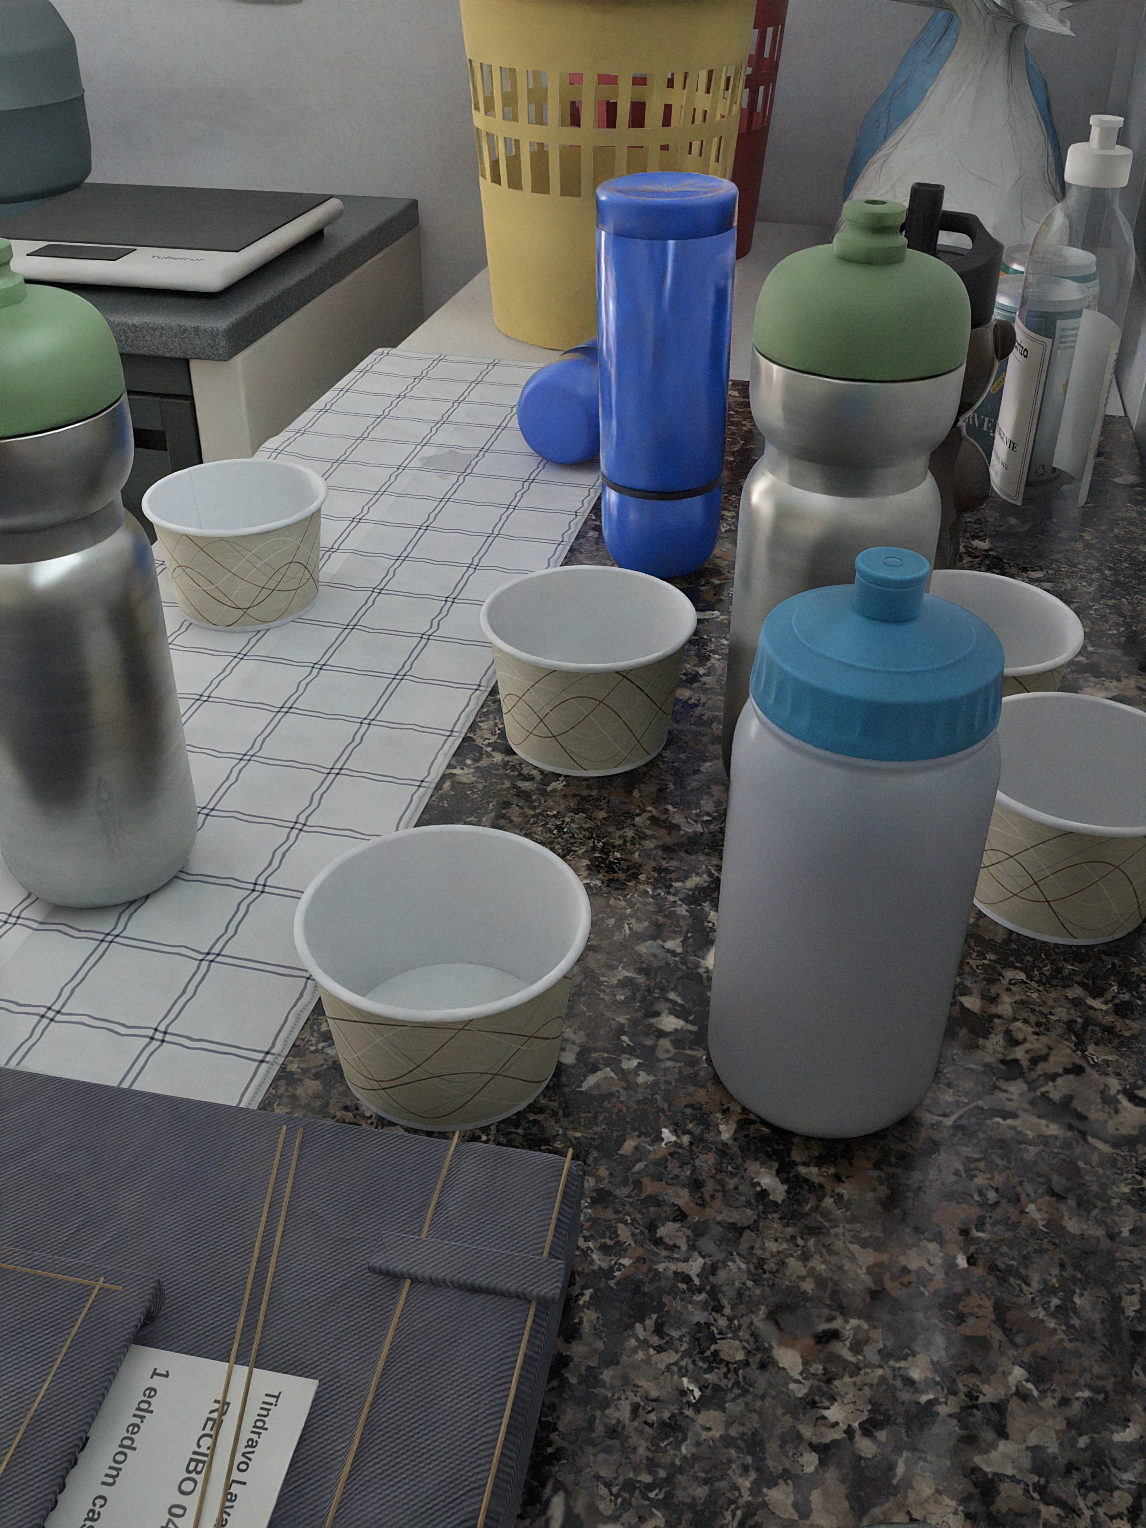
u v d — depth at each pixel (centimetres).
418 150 153.5
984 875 51.9
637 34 95.7
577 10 94.9
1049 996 49.1
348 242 139.7
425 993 48.2
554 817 57.8
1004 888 51.2
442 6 144.7
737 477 87.5
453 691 65.8
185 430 124.4
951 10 100.4
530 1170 37.7
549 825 57.3
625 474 71.9
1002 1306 38.7
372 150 154.7
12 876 54.2
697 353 67.9
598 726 58.2
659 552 73.7
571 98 117.0
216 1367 33.0
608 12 94.7
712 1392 36.6
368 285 145.6
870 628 35.8
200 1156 38.5
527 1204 36.8
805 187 146.0
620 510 73.4
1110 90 133.8
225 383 121.0
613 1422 35.9
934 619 36.2
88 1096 40.3
